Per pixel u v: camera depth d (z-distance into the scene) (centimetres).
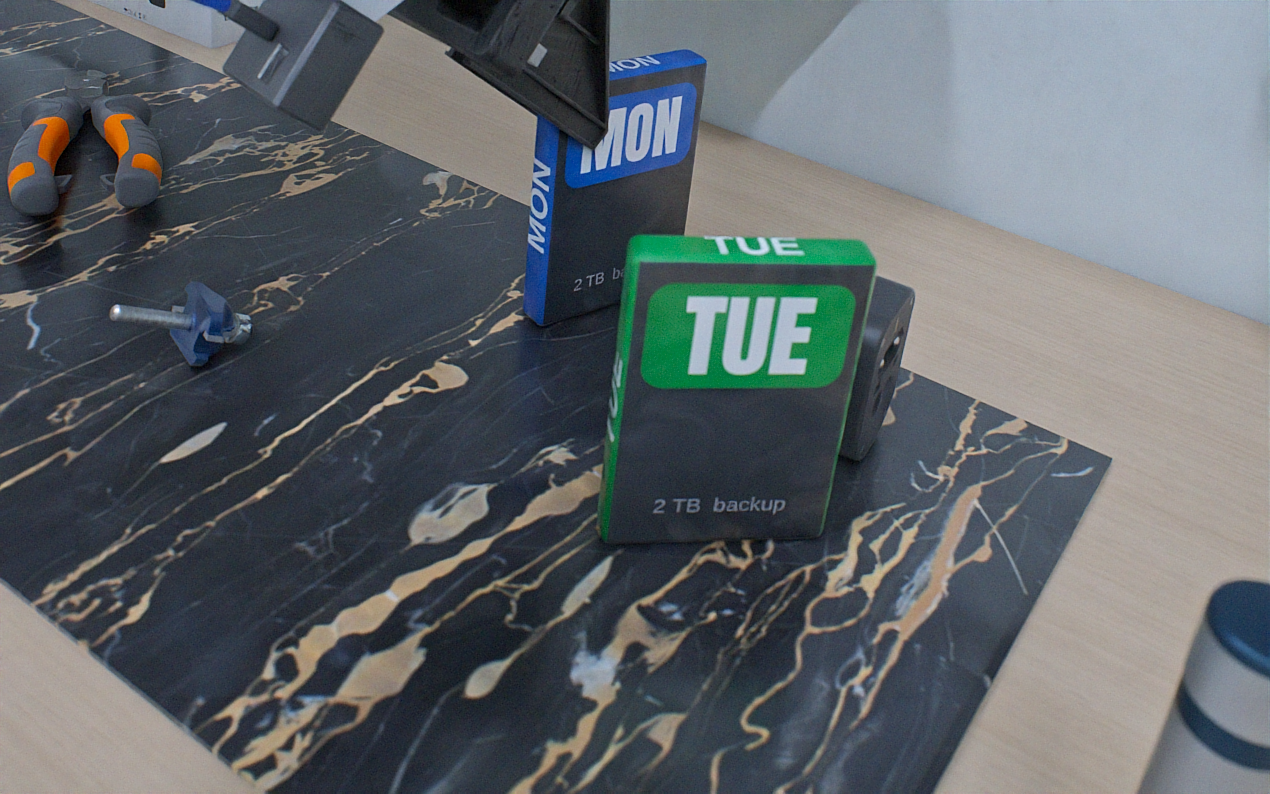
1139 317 64.0
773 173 74.5
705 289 40.2
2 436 45.8
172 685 37.0
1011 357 59.2
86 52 78.1
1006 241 70.0
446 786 35.1
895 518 47.5
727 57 78.5
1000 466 51.1
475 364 53.2
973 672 41.1
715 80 79.5
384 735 36.3
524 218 65.3
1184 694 28.1
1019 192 70.6
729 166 74.7
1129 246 68.1
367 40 42.8
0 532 41.6
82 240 58.4
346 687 37.7
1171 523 49.6
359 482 45.8
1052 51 67.2
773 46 76.5
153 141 63.3
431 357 53.3
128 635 38.4
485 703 37.7
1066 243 70.0
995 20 68.4
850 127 75.2
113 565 40.9
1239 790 27.4
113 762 34.9
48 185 57.3
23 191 56.8
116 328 52.6
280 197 64.3
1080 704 40.8
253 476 45.4
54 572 40.3
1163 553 47.9
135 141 62.2
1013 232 71.5
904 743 38.2
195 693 36.8
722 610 42.2
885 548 45.9
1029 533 47.6
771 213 69.8
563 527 44.9
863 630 42.2
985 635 42.6
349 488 45.5
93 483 44.2
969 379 57.1
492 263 60.9
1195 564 47.6
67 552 41.2
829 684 39.9
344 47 42.3
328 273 58.3
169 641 38.4
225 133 70.2
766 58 77.0
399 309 56.3
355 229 62.3
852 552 45.5
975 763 38.2
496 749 36.3
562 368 53.7
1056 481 50.6
